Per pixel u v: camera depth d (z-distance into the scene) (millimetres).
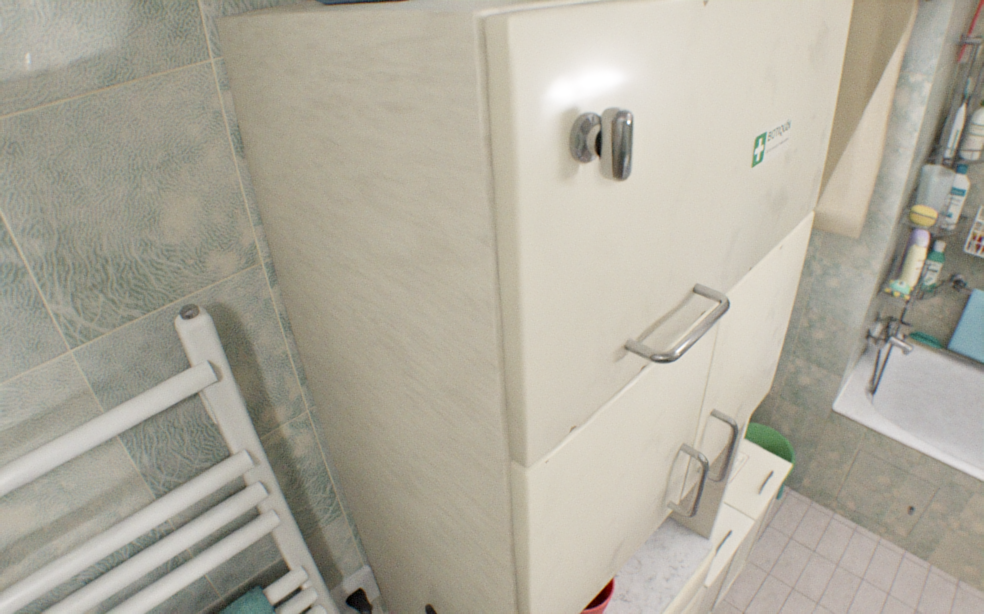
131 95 421
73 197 415
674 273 421
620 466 485
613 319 376
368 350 474
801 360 1931
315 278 498
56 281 426
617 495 509
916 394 2168
